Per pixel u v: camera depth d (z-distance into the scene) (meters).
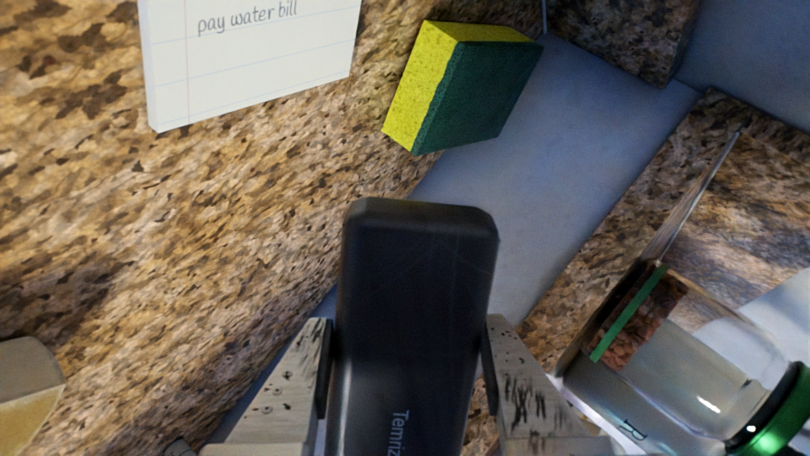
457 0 0.323
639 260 0.407
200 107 0.221
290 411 0.155
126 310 0.266
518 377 0.163
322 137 0.302
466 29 0.322
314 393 0.160
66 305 0.237
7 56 0.166
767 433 0.354
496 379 0.163
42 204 0.202
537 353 0.368
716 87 0.391
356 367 0.178
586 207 0.400
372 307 0.171
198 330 0.320
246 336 0.365
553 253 0.397
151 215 0.243
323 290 0.410
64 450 0.293
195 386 0.353
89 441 0.304
